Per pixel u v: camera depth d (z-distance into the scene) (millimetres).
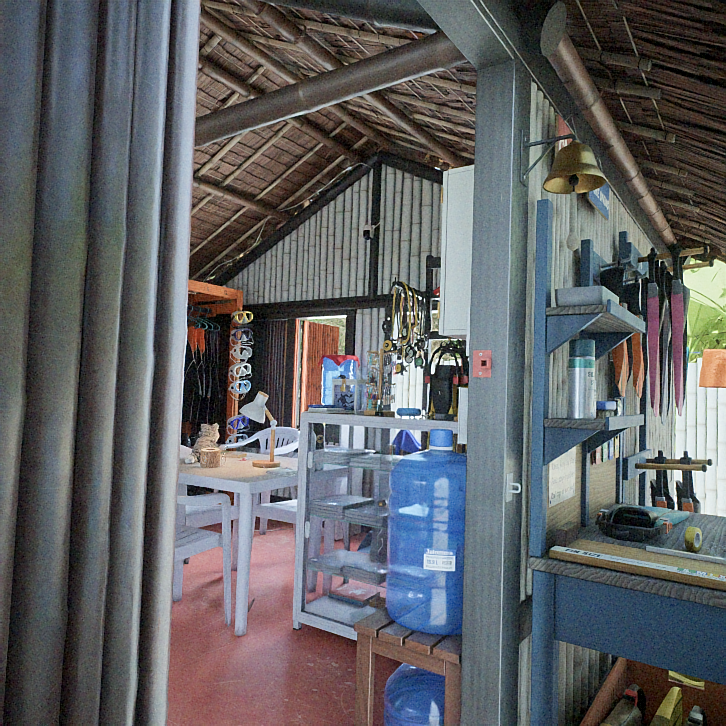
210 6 3047
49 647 397
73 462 417
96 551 432
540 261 1396
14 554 379
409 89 3055
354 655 2567
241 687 2264
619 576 1254
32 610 386
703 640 1171
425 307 4252
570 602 1316
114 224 443
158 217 492
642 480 2548
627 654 1246
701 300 6289
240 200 4911
